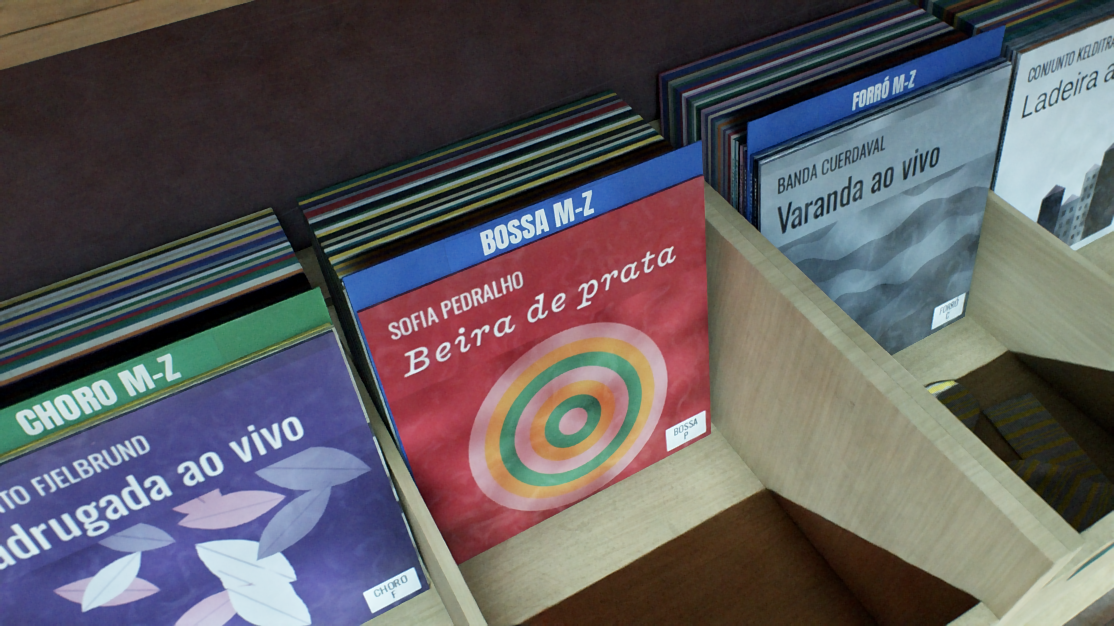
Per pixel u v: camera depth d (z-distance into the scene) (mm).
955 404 926
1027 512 567
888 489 677
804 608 783
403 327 649
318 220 690
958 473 594
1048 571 552
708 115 776
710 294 814
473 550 817
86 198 620
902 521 676
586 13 737
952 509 615
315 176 708
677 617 779
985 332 999
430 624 779
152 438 584
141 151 617
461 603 630
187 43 582
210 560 660
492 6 685
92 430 560
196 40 584
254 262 659
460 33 687
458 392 708
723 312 805
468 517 790
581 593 796
